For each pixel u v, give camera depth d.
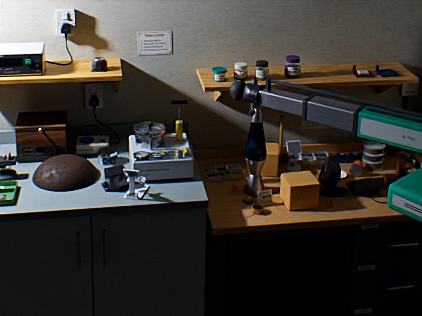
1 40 3.189
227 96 3.446
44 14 3.194
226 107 3.459
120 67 3.181
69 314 2.886
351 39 3.487
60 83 3.285
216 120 3.467
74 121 3.342
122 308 2.922
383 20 3.492
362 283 3.099
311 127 3.564
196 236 2.900
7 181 2.904
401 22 3.511
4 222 2.739
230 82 3.219
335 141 3.610
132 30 3.283
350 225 3.039
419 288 3.159
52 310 2.868
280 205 3.076
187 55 3.359
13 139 3.276
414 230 3.079
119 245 2.849
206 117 3.454
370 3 3.458
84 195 2.862
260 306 3.460
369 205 3.096
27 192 2.872
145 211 2.819
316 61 3.483
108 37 3.271
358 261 3.067
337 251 3.199
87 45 3.263
